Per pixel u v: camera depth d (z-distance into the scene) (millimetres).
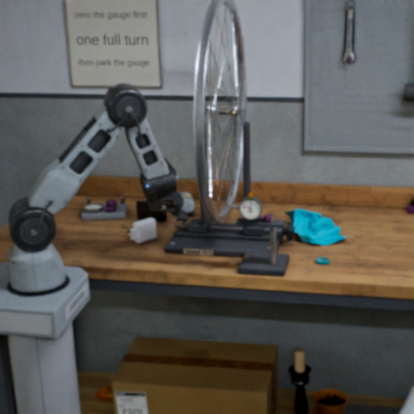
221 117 2741
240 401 2597
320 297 2242
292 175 2758
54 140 2895
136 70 2737
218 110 2313
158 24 2670
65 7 2715
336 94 2621
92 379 3083
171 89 2744
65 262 2348
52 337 2070
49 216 2093
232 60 2462
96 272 2320
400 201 2690
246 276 2228
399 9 2495
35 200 2083
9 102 2881
